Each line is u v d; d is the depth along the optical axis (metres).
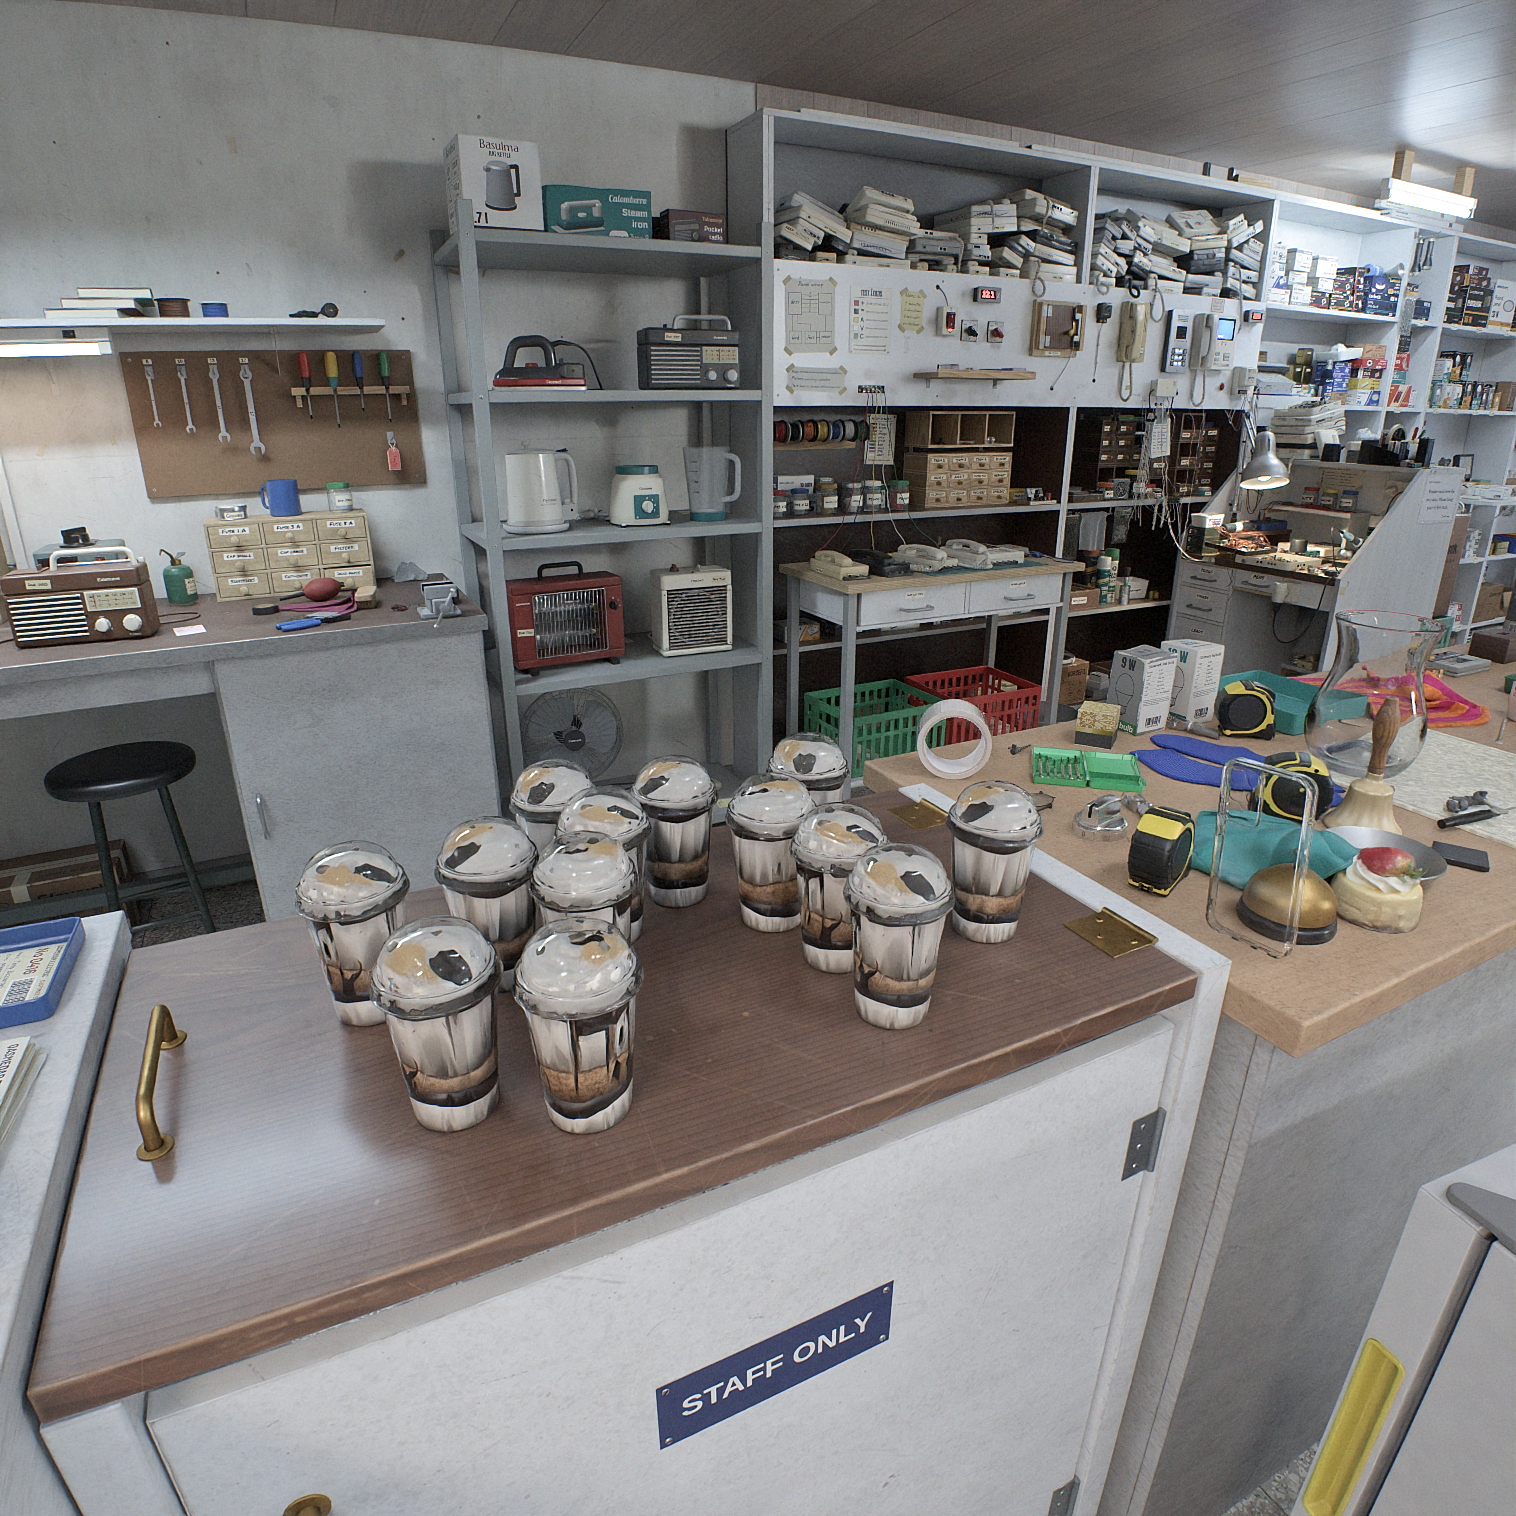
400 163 2.357
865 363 2.864
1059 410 3.319
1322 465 3.521
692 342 2.449
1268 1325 0.971
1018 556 2.911
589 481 2.850
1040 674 3.639
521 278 2.578
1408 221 3.762
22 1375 0.425
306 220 2.306
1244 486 3.557
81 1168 0.549
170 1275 0.480
